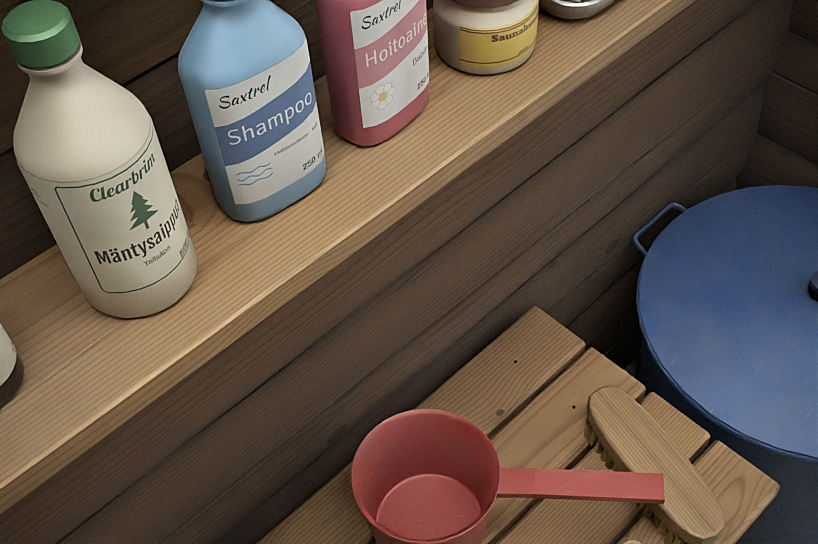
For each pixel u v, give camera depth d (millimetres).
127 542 856
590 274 1289
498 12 655
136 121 491
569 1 732
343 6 564
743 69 1272
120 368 550
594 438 1038
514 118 672
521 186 1027
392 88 624
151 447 805
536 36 697
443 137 656
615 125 1100
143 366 551
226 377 825
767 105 1395
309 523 1006
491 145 670
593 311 1388
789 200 1308
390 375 1039
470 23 659
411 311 993
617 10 733
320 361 926
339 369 955
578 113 1013
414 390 1108
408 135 658
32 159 478
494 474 920
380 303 949
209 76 524
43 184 484
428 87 666
